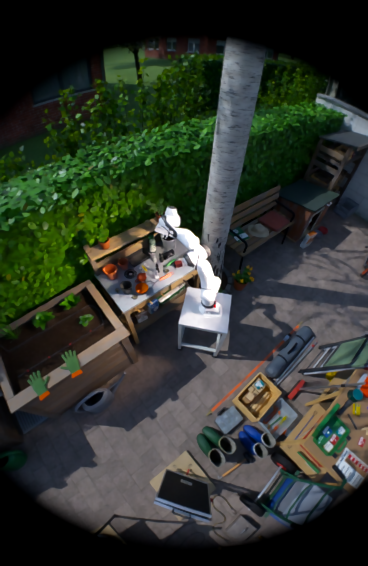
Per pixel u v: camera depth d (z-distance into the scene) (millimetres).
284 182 3845
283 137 2888
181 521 1746
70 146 2232
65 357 1762
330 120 3407
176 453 2083
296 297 3190
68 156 1929
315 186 3706
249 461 2020
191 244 1665
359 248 3874
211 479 1964
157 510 1793
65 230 1830
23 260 1758
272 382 2511
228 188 1844
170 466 1989
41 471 1886
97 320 2048
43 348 1871
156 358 2612
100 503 1788
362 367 1805
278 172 3440
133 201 2072
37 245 1734
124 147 2012
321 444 1498
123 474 1951
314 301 3167
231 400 2388
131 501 1823
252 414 2140
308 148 3593
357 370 1848
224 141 1523
